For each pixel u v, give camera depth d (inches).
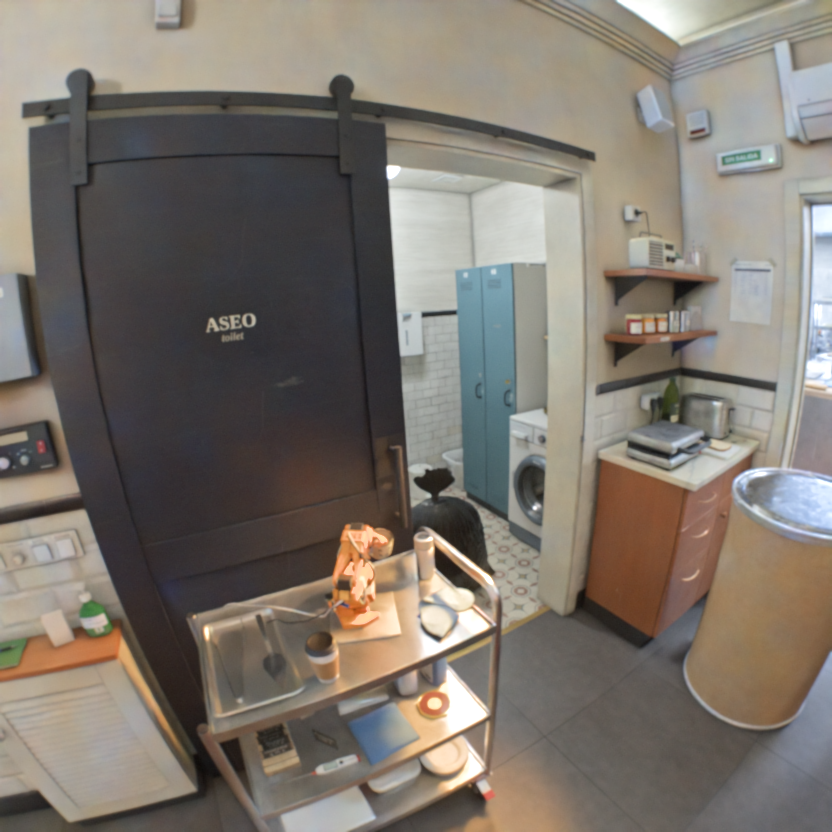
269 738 36.36
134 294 33.89
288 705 28.50
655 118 58.69
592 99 56.67
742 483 54.23
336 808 38.48
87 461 34.17
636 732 50.88
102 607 36.95
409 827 41.39
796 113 43.82
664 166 68.30
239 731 26.04
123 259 32.70
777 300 60.93
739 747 43.49
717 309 72.04
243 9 32.52
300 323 42.09
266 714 27.53
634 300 69.76
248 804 27.81
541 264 94.31
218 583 43.12
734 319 69.19
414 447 142.77
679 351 80.63
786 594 41.10
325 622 38.20
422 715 40.65
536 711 58.14
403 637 35.92
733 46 50.89
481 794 43.72
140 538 38.20
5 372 28.63
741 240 64.25
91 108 27.74
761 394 67.01
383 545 41.98
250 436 41.98
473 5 43.91
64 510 35.28
